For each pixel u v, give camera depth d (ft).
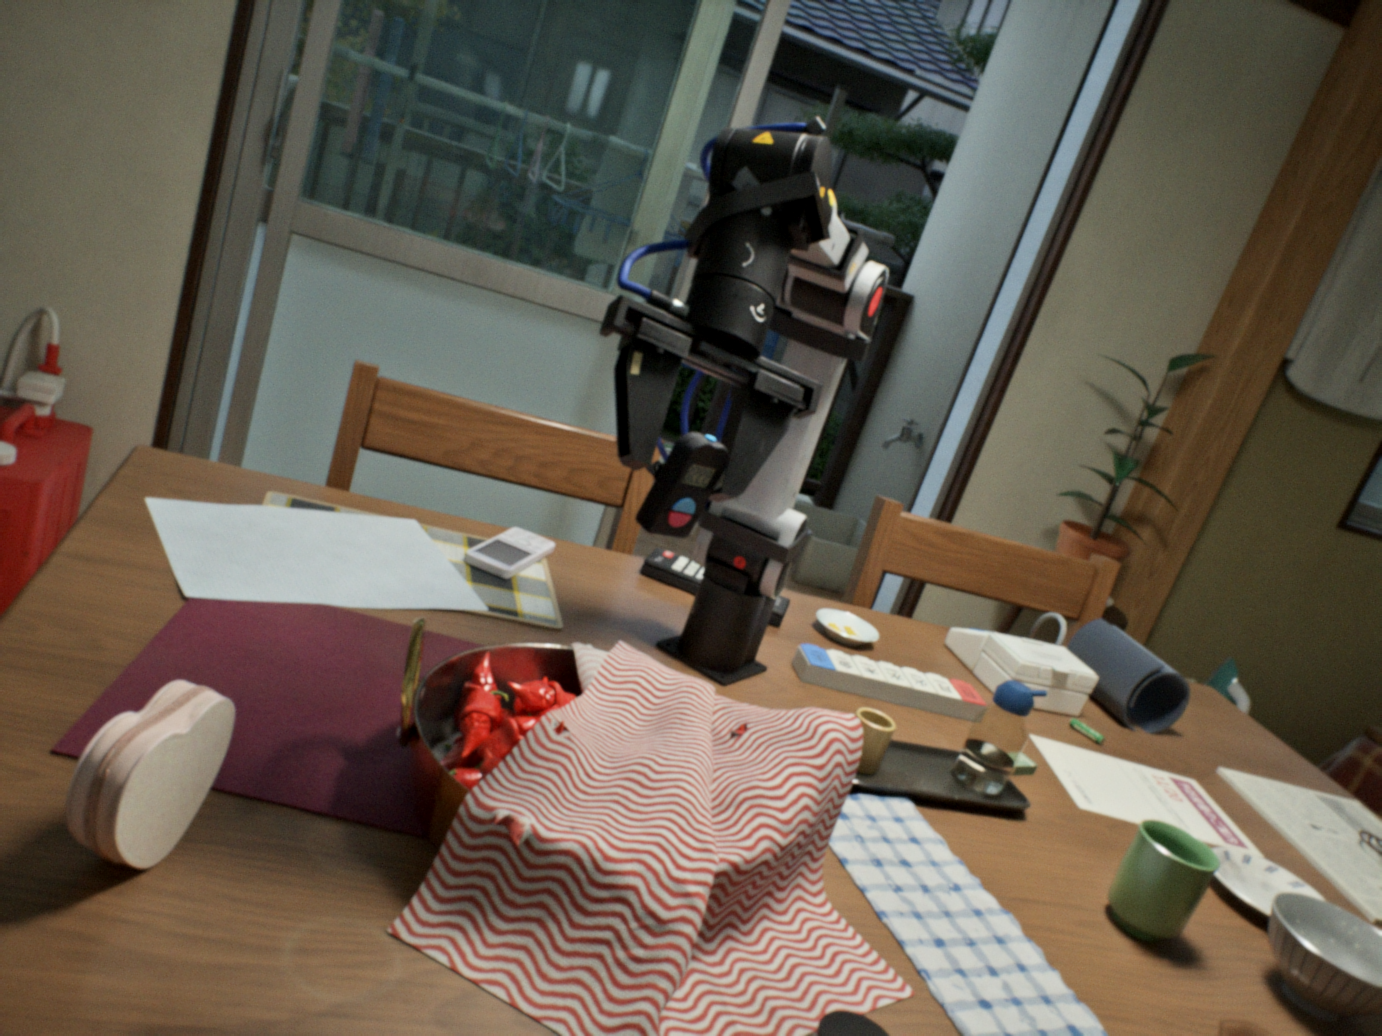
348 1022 1.904
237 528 3.584
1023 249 8.715
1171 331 8.919
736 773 2.597
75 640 2.710
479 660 2.865
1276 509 9.786
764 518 3.594
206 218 7.068
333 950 2.045
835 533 13.903
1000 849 3.234
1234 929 3.239
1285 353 8.887
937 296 13.412
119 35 6.634
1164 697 4.683
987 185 12.883
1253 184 8.613
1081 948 2.876
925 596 9.310
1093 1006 2.653
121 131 6.816
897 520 5.065
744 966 2.370
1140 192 8.432
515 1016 2.038
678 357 2.300
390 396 4.373
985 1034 2.398
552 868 2.176
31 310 7.061
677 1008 2.186
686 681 2.969
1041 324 8.646
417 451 4.451
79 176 6.853
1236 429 8.907
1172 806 3.936
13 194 6.809
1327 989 2.826
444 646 3.281
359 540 3.795
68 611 2.820
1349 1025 2.948
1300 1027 2.862
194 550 3.353
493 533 4.298
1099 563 5.389
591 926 2.156
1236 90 8.307
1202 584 9.904
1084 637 4.787
